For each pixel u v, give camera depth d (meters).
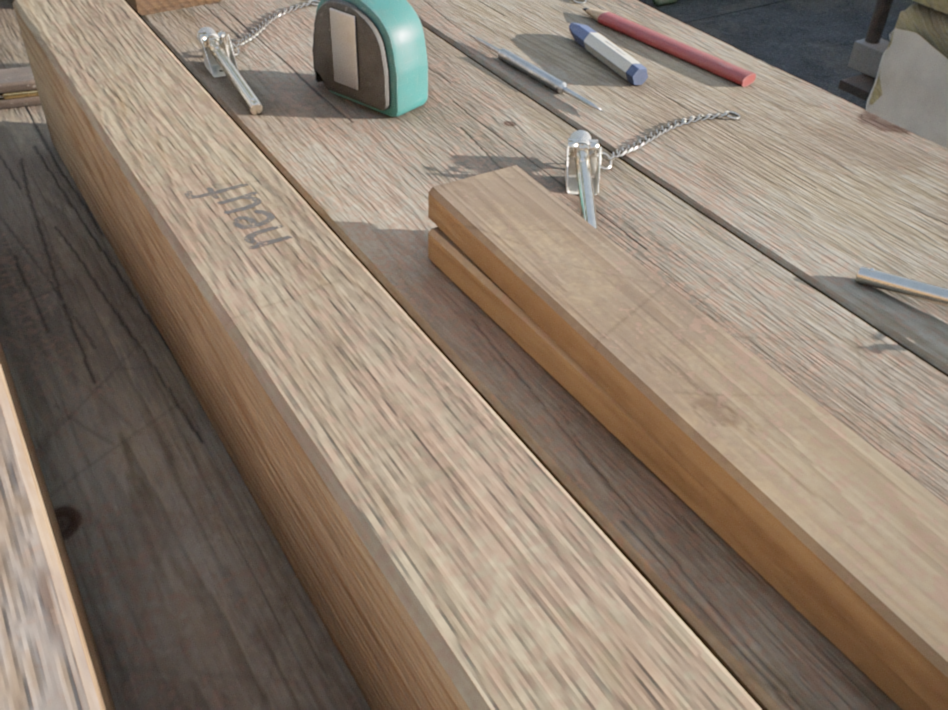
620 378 0.337
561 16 0.711
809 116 0.585
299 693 0.272
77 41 0.437
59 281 0.427
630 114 0.581
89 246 0.450
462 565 0.210
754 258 0.458
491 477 0.231
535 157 0.534
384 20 0.535
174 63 0.422
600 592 0.206
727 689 0.188
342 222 0.473
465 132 0.556
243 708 0.268
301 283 0.293
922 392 0.384
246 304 0.284
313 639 0.286
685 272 0.447
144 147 0.359
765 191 0.510
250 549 0.312
